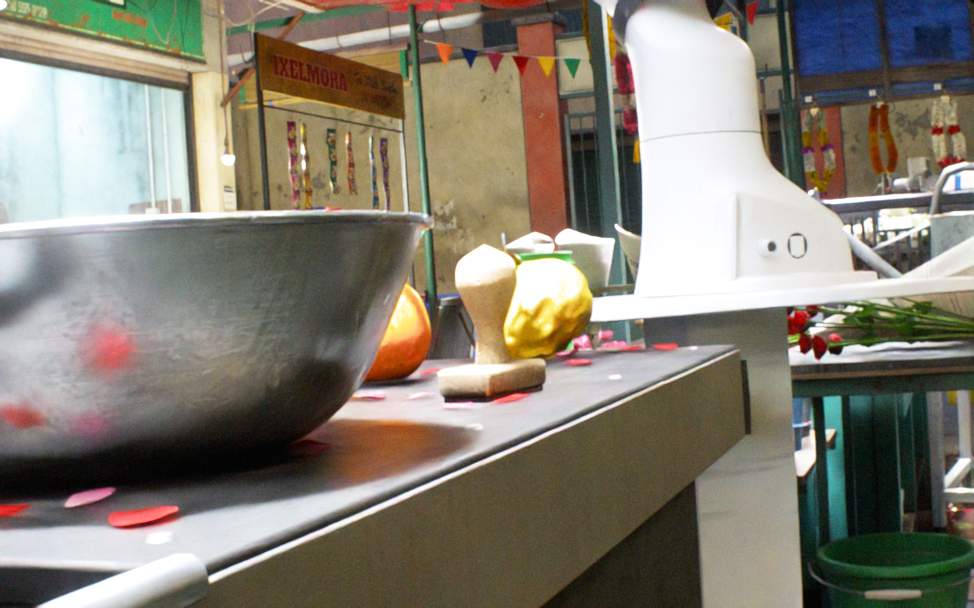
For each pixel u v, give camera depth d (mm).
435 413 599
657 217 1140
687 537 808
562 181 10179
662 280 1128
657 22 1142
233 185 8486
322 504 361
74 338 376
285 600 319
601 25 3379
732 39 1132
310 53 6687
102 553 307
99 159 8626
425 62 10523
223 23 8463
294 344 420
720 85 1115
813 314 2061
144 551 307
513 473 480
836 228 1151
